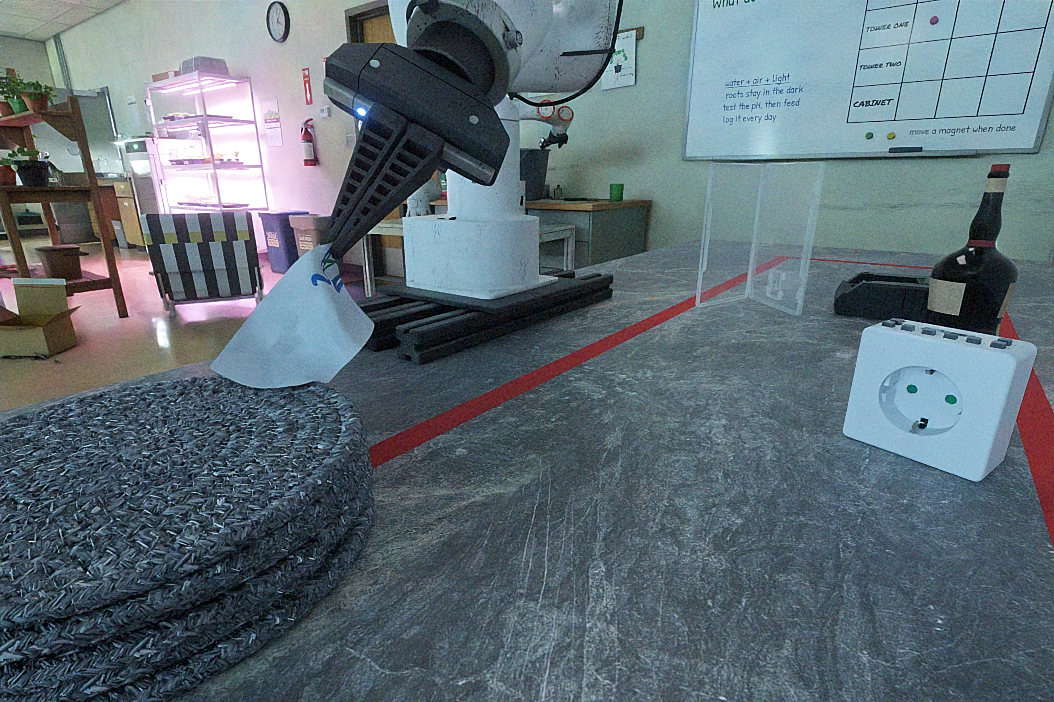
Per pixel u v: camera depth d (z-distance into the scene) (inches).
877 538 9.47
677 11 113.79
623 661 7.07
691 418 14.21
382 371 17.70
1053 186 86.77
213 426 9.60
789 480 11.29
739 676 6.86
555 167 140.63
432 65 13.06
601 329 22.56
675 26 114.75
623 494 10.80
